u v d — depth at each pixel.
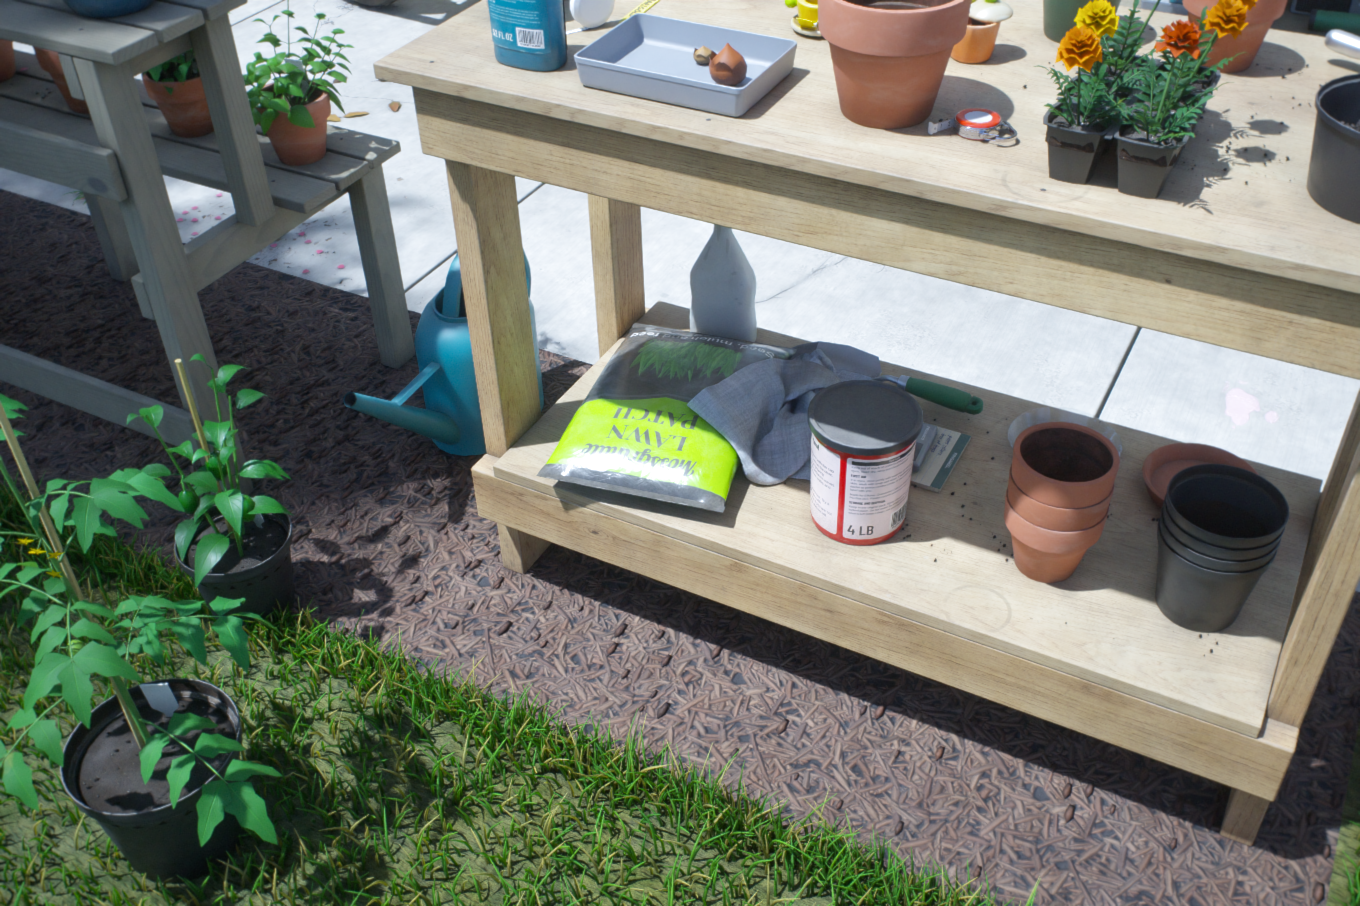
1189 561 1.495
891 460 1.603
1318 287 1.147
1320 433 2.280
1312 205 1.204
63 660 1.302
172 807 1.485
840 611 1.662
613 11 1.607
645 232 2.861
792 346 2.037
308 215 2.157
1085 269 1.241
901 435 1.598
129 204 1.802
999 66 1.458
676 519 1.733
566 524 1.823
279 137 2.082
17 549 2.003
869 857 1.575
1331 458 2.228
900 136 1.329
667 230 2.866
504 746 1.734
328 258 2.801
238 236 2.032
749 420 1.804
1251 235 1.165
